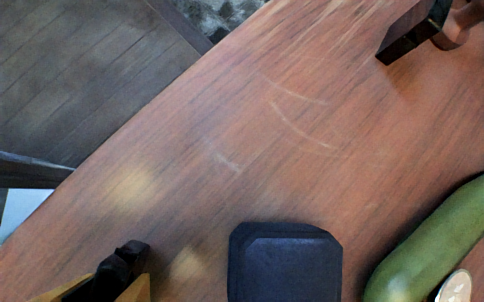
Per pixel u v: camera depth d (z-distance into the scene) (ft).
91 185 0.528
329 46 0.665
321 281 0.449
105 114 3.281
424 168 0.674
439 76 0.721
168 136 0.568
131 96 3.366
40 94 3.158
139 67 3.428
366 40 0.688
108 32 3.407
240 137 0.596
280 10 0.653
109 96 3.316
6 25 3.160
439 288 0.552
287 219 0.592
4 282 0.471
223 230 0.565
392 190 0.648
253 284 0.431
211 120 0.588
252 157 0.595
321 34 0.665
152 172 0.553
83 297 0.383
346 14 0.687
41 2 3.283
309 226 0.527
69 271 0.500
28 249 0.489
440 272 0.514
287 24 0.651
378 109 0.669
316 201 0.609
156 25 3.535
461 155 0.703
